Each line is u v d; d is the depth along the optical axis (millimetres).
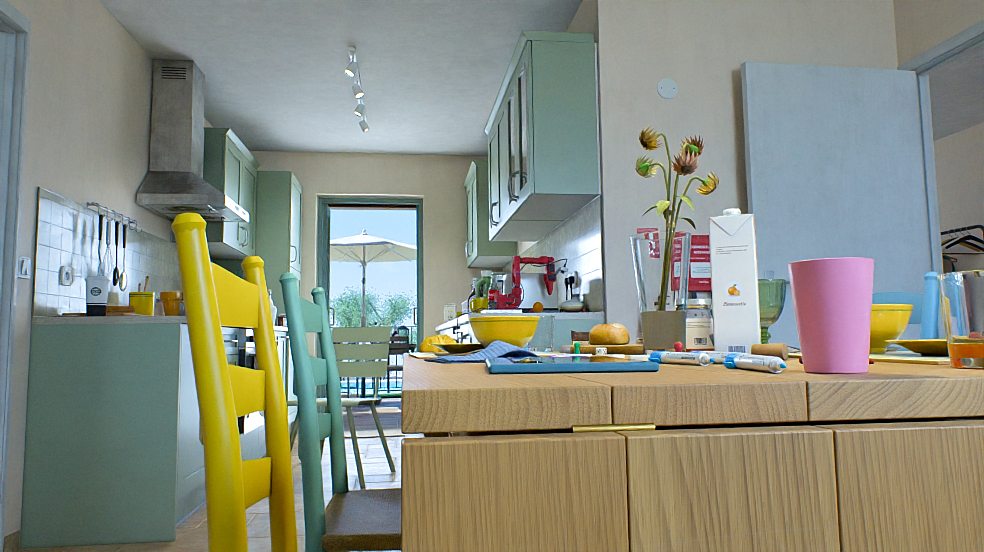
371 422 6763
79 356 2800
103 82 3469
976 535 486
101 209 3445
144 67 4017
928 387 525
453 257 6282
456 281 6264
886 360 830
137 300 3642
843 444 480
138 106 3925
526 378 594
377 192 6250
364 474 4126
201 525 3019
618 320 3075
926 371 621
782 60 3304
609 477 456
